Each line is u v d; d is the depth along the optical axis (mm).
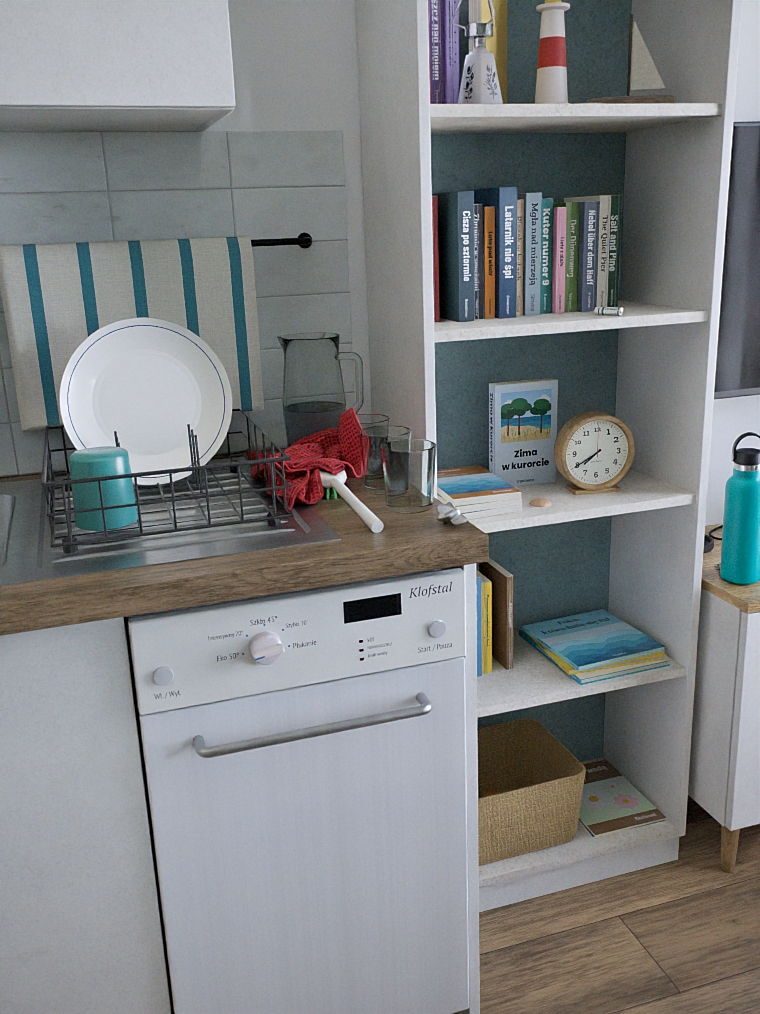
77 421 1443
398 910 1399
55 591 1100
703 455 1707
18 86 1192
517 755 2072
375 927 1394
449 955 1453
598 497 1734
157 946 1296
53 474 1540
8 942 1224
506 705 1726
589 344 1902
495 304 1642
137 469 1471
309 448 1519
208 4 1234
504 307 1633
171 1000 1404
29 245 1493
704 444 1701
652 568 1903
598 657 1820
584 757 2181
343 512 1359
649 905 1855
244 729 1241
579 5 1714
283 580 1168
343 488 1373
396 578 1262
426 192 1421
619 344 1918
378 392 1741
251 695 1235
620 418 1948
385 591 1247
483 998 1649
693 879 1922
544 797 1836
